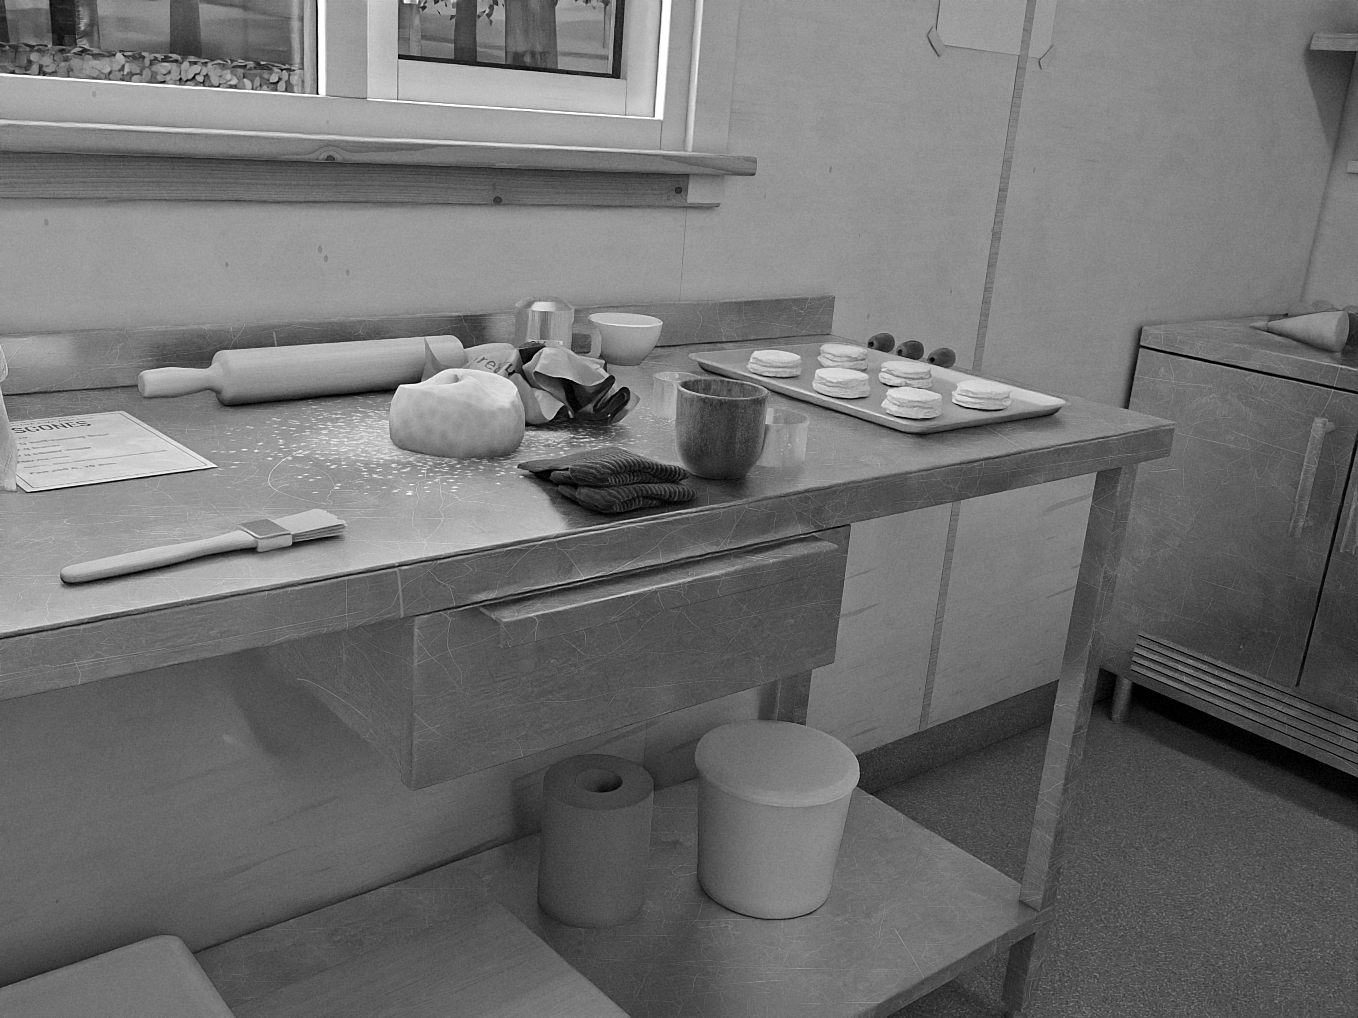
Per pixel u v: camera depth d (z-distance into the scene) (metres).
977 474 1.336
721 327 1.844
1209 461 2.491
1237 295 2.806
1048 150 2.238
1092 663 1.672
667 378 1.417
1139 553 2.634
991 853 2.278
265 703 1.563
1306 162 2.836
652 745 2.021
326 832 1.673
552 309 1.500
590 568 1.033
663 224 1.745
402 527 0.986
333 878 1.700
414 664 0.958
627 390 1.330
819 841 1.684
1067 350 2.447
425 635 0.956
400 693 0.988
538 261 1.635
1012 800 2.463
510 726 1.034
